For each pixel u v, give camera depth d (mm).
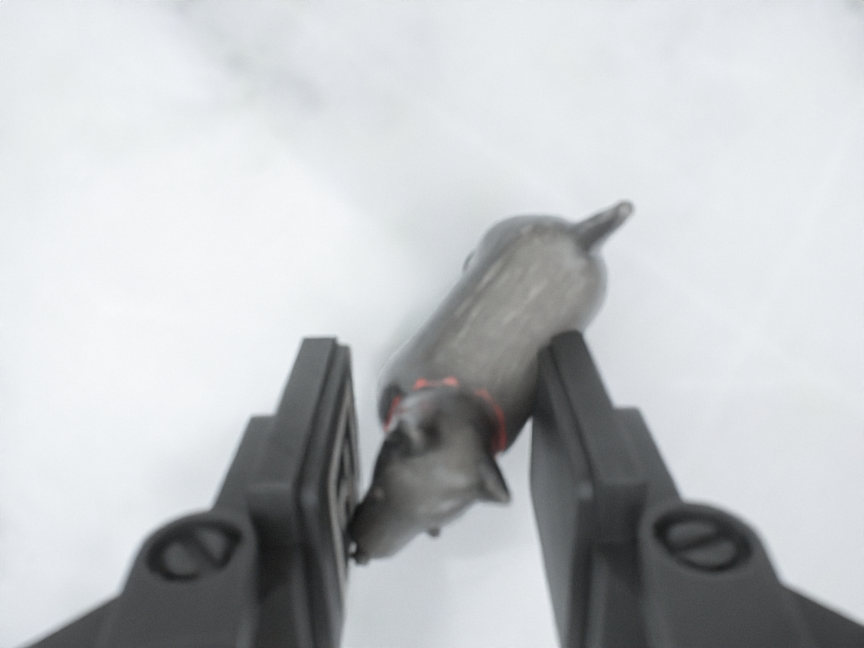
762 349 148
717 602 64
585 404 90
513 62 141
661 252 145
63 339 132
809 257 149
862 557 151
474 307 108
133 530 134
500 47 140
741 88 146
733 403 147
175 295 134
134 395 133
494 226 117
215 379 135
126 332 133
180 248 134
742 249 147
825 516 150
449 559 141
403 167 139
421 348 109
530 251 108
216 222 135
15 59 130
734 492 148
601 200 143
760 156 147
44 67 131
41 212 131
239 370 136
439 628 141
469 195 140
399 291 139
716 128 146
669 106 145
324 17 136
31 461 131
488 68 140
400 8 138
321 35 136
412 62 138
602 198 143
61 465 132
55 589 132
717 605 64
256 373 136
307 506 80
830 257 149
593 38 143
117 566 134
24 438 131
